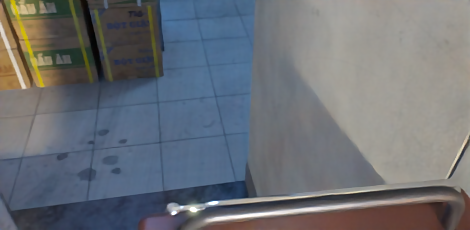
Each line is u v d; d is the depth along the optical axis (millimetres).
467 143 339
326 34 608
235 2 3106
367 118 507
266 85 1026
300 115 776
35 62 2145
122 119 2057
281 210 227
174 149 1903
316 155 710
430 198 238
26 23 2011
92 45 2199
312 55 677
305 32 699
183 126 2025
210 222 224
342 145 593
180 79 2329
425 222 268
